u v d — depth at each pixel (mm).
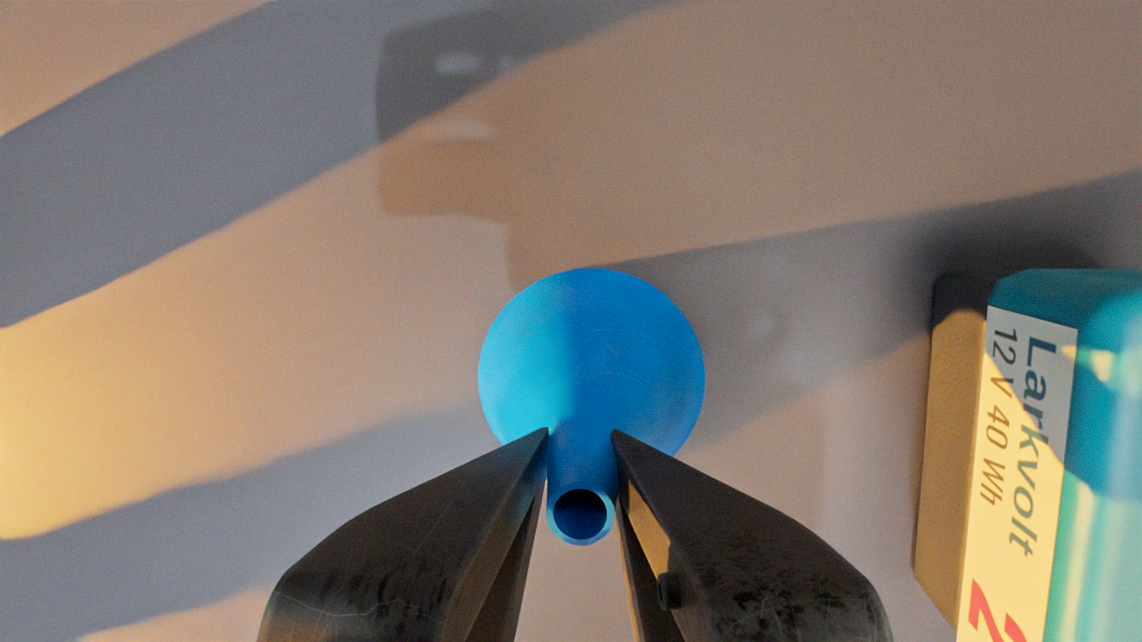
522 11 182
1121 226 183
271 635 64
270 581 209
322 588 67
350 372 199
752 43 181
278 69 187
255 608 211
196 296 198
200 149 191
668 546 82
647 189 187
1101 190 182
